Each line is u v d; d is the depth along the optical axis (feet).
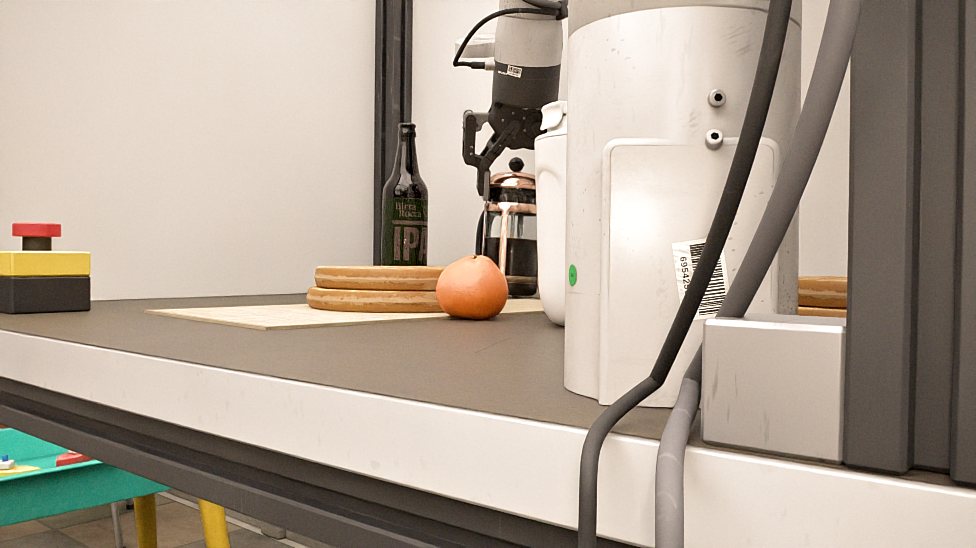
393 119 3.863
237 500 1.286
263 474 1.288
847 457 0.671
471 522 0.976
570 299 1.056
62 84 2.806
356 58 3.848
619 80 0.969
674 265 0.940
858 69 0.662
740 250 0.928
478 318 2.215
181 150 3.164
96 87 2.899
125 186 2.993
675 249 0.938
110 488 6.022
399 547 1.055
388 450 1.018
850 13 0.603
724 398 0.746
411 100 3.953
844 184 2.696
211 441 1.330
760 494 0.719
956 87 0.643
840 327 0.684
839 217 2.707
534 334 1.835
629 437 0.805
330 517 1.142
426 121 3.900
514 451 0.892
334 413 1.083
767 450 0.722
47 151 2.773
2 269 2.273
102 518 9.297
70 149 2.834
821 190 2.744
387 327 1.975
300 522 1.185
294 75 3.573
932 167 0.655
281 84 3.521
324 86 3.704
